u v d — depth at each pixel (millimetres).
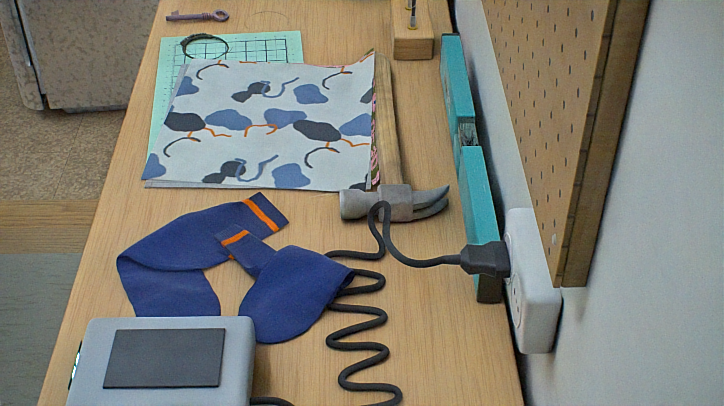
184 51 1171
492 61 985
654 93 473
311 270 855
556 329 699
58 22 2439
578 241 582
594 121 523
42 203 2345
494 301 845
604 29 485
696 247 418
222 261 886
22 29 2454
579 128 535
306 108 1074
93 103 2609
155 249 887
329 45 1195
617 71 502
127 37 2491
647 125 484
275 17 1251
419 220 934
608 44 491
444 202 943
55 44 2478
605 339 567
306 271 854
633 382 513
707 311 407
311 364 792
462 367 789
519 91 717
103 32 2473
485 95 1036
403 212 921
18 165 2471
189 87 1108
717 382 396
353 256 887
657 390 473
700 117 412
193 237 904
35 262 2187
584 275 601
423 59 1167
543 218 635
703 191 410
